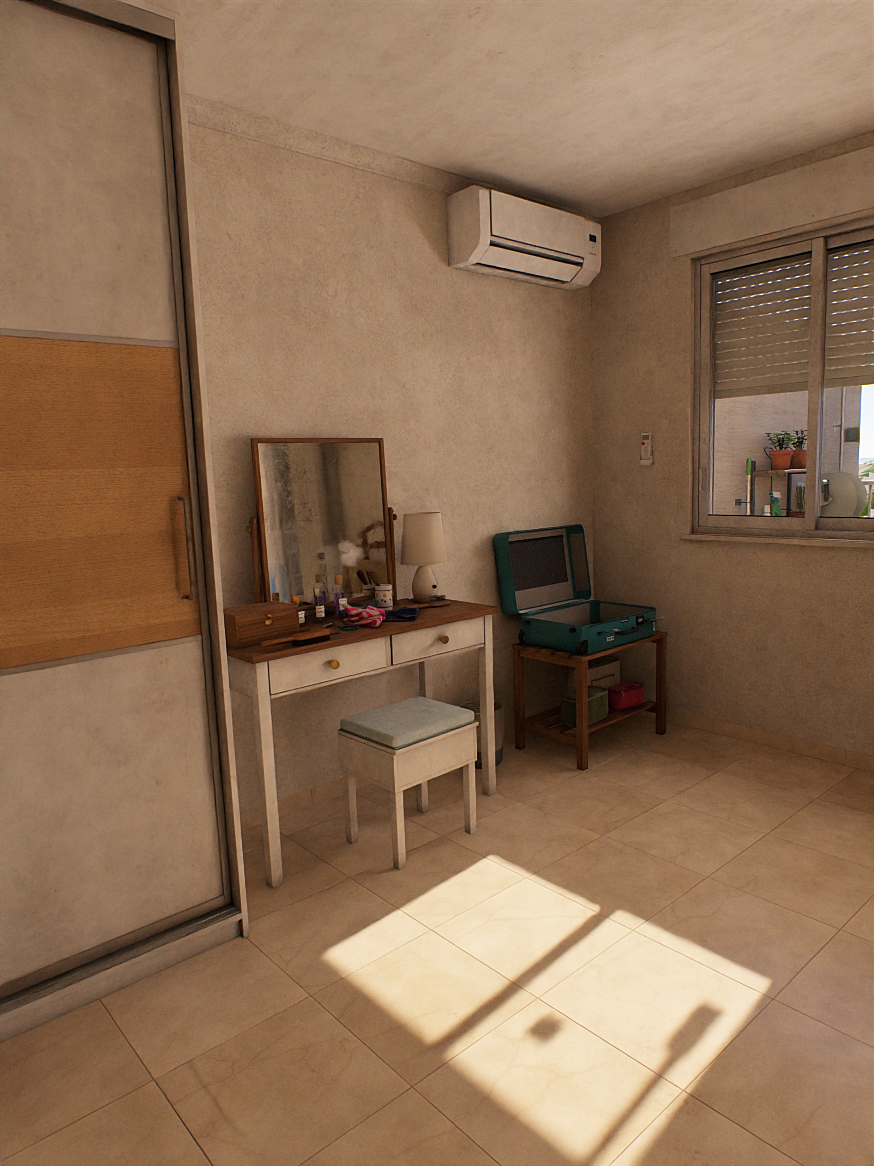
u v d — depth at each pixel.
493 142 2.854
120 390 1.861
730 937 2.077
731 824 2.728
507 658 3.697
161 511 1.954
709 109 2.633
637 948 2.047
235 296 2.628
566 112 2.627
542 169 3.132
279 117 2.588
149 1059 1.707
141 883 2.002
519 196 3.412
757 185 3.174
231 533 2.696
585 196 3.466
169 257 1.910
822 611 3.206
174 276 1.918
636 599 3.899
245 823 2.828
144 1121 1.538
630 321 3.726
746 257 3.293
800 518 3.260
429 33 2.116
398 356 3.111
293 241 2.755
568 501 3.898
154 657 1.975
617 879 2.395
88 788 1.892
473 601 3.512
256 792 2.850
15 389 1.710
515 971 1.972
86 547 1.841
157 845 2.022
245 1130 1.510
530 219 3.253
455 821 2.836
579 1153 1.433
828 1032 1.711
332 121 2.634
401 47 2.183
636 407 3.761
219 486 2.651
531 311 3.601
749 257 3.283
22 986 1.821
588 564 4.051
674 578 3.719
